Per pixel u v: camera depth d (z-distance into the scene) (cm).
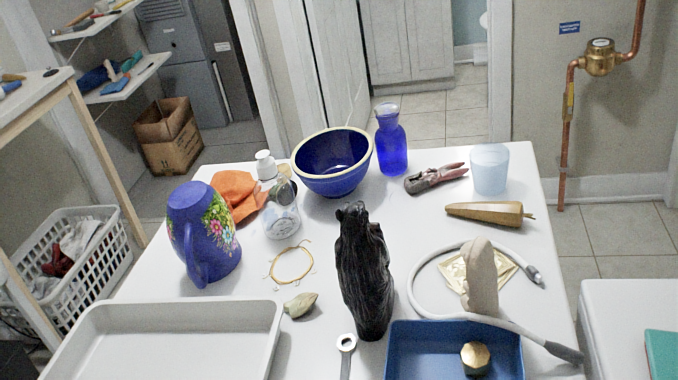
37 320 177.5
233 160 313.6
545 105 203.5
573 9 182.4
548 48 191.4
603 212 213.4
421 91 334.3
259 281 73.5
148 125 295.9
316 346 62.3
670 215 204.4
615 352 53.7
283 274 73.6
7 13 230.4
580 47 189.0
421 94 331.7
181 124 308.1
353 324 63.8
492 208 71.6
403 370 56.8
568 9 182.7
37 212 244.3
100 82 282.8
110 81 285.0
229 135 341.8
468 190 80.1
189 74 336.0
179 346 66.4
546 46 191.1
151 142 302.7
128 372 64.7
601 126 203.7
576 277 189.7
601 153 209.9
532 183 78.2
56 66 257.0
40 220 245.9
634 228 202.9
